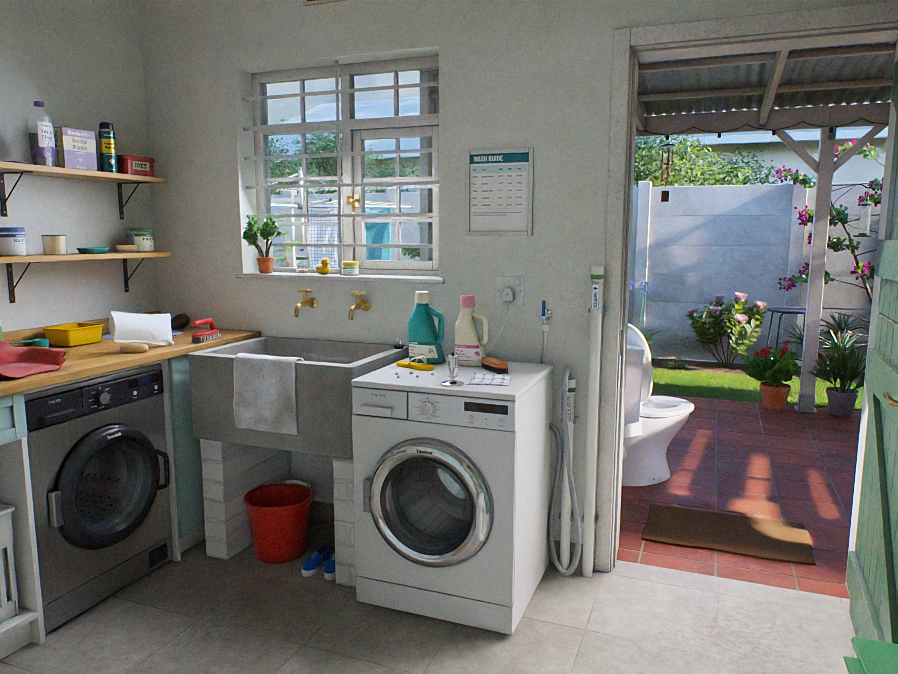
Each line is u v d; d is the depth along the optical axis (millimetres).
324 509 3231
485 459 2249
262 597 2571
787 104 5198
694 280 7335
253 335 3173
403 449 2306
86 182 3011
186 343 2860
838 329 6543
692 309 7165
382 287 2968
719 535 3096
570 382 2639
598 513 2743
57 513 2286
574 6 2523
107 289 3147
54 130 2763
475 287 2814
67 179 2923
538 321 2738
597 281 2549
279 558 2826
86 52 2975
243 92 3154
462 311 2632
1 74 2632
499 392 2207
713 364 7163
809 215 6519
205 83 3152
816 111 5014
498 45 2644
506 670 2145
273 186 3149
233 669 2147
